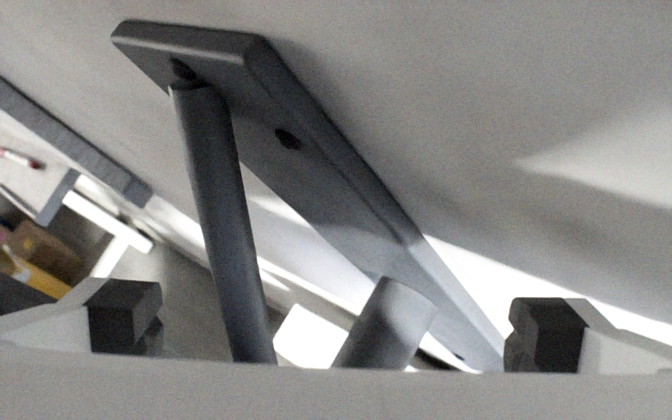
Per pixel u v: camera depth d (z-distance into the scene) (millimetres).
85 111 350
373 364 221
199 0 117
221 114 141
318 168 150
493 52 80
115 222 1941
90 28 180
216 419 55
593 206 103
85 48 207
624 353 92
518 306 111
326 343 542
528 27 71
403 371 67
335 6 92
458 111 101
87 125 406
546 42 72
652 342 92
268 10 105
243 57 113
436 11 79
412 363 773
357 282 360
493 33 76
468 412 57
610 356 94
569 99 80
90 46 200
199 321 1802
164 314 1892
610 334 95
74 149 499
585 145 87
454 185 132
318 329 554
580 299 111
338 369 67
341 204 170
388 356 223
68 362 64
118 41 147
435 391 61
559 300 111
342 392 60
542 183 107
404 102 109
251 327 169
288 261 470
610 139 82
